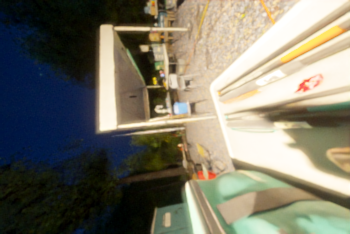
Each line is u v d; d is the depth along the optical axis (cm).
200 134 264.1
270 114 17.6
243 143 27.8
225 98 28.8
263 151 22.1
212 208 13.8
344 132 11.5
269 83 18.6
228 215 12.3
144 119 433.5
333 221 9.1
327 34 10.5
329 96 12.1
